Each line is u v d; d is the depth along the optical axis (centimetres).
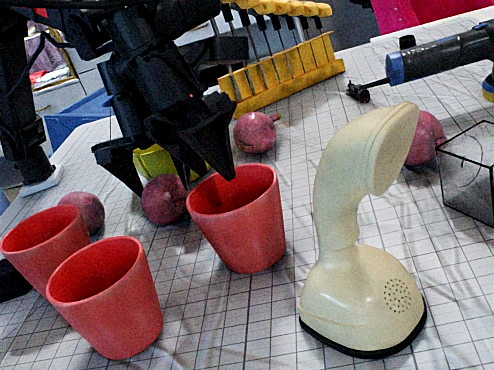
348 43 335.6
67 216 70.2
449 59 74.9
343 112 92.7
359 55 118.0
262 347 50.0
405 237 57.6
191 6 52.5
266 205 56.1
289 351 48.5
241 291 58.3
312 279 47.2
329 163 38.0
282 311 53.5
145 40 51.8
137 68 53.0
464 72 91.9
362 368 44.2
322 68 109.1
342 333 45.2
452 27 115.8
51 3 46.3
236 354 50.2
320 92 104.9
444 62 75.1
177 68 53.1
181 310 58.6
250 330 52.5
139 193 77.1
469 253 52.2
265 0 95.1
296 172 78.6
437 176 66.0
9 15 81.1
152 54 52.4
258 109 106.8
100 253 58.1
